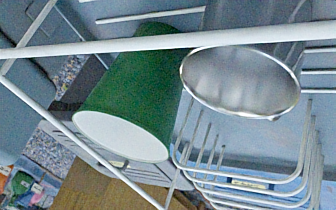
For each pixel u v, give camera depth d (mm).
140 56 310
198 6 306
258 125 445
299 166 326
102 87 296
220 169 969
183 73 261
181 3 310
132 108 277
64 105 1158
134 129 359
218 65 301
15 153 535
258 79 295
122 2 334
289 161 501
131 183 434
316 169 414
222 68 302
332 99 352
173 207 3027
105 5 346
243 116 281
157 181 1268
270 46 217
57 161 4304
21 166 4604
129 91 286
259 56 310
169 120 299
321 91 342
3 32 535
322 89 341
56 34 613
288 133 437
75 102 1178
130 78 294
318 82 338
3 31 535
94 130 342
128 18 346
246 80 298
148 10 332
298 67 230
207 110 456
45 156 4273
